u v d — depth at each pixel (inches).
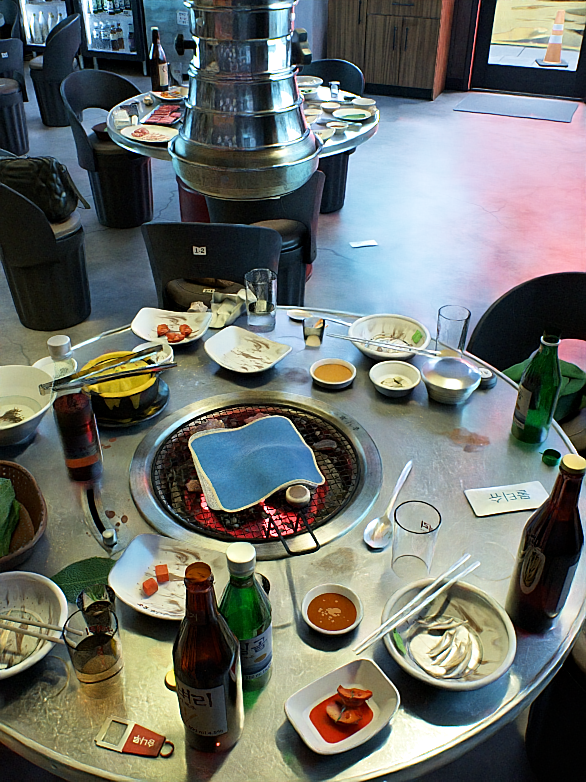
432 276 133.30
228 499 46.14
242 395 55.47
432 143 197.24
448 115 219.48
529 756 60.69
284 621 39.24
